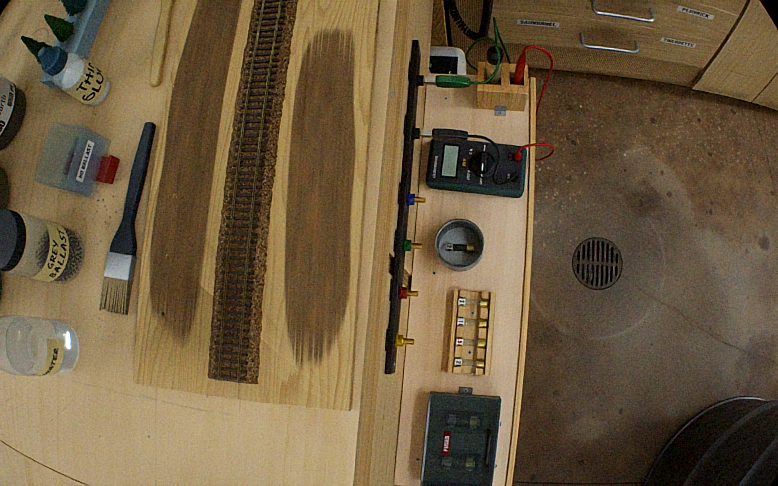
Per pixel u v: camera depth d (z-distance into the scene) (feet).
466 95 2.566
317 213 1.504
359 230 1.482
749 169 4.630
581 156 4.900
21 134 1.774
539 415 4.620
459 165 2.422
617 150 4.859
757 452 2.793
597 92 4.965
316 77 1.567
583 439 4.529
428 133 1.993
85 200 1.672
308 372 1.445
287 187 1.529
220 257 1.511
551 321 4.727
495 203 2.473
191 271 1.533
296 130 1.550
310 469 1.444
